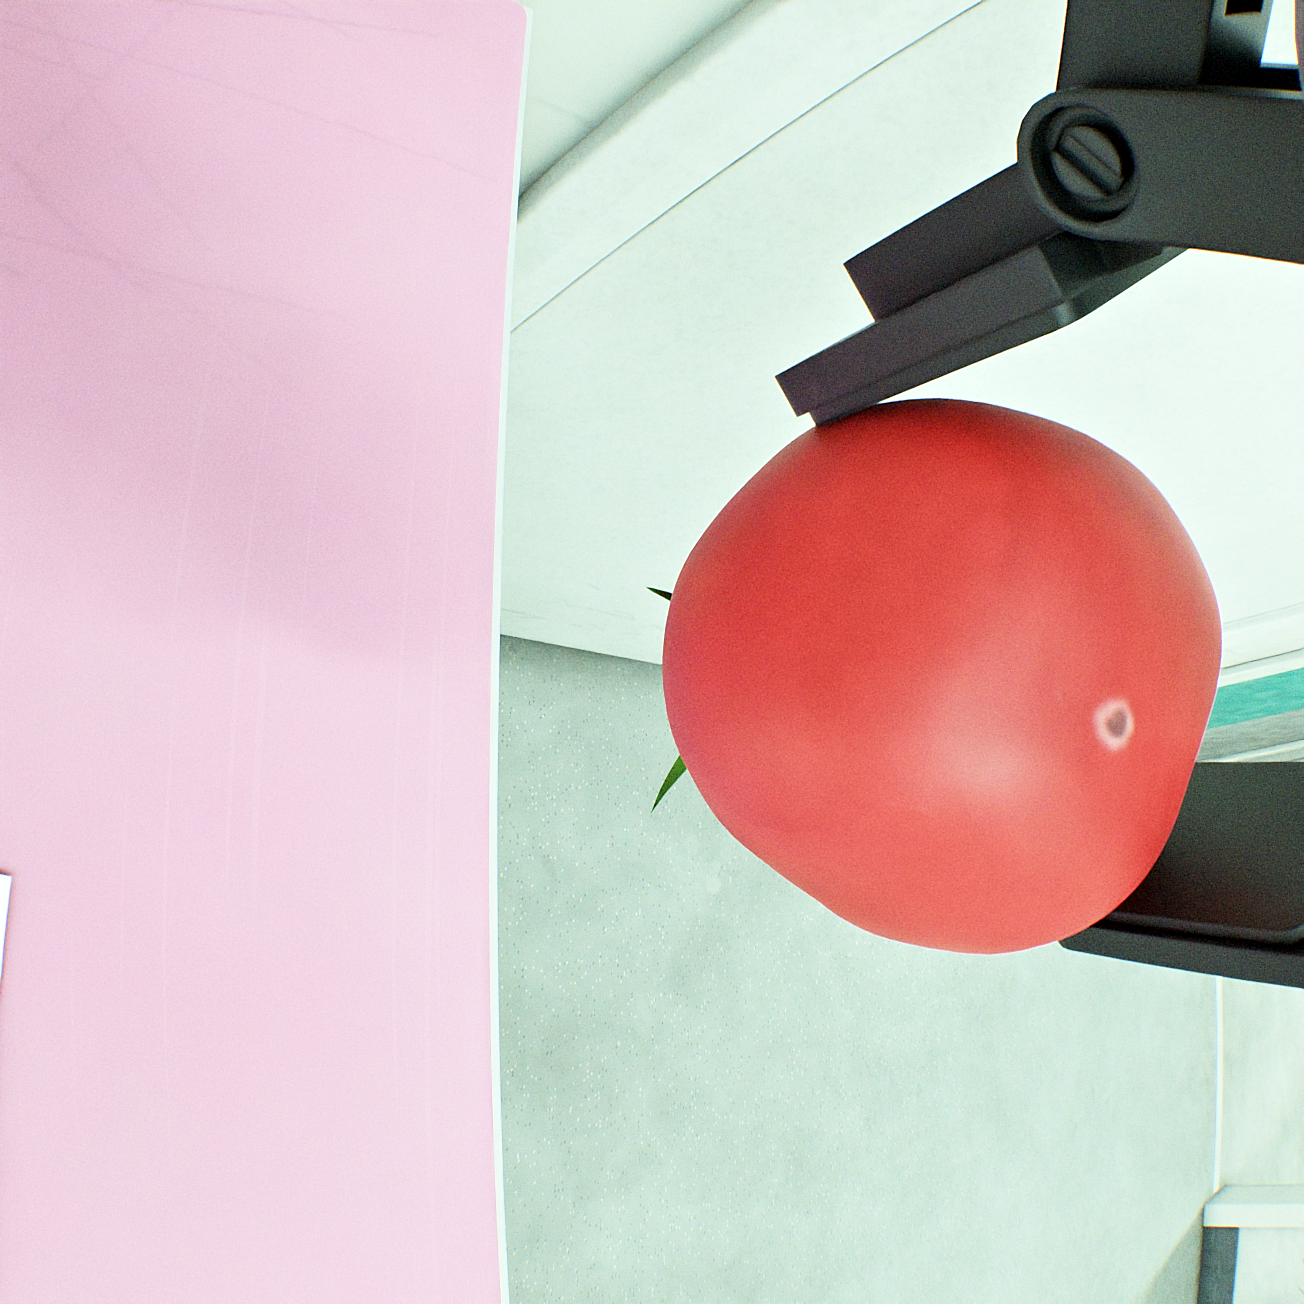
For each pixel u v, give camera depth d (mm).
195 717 153
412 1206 156
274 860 157
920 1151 1348
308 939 157
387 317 194
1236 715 1689
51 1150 120
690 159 379
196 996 142
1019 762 83
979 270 86
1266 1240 1861
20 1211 113
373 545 182
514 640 1098
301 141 188
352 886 165
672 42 331
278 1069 148
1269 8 61
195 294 167
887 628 86
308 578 172
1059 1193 1574
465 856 180
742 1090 1160
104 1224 121
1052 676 83
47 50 151
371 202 197
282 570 169
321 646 171
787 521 96
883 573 87
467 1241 160
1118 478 90
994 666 83
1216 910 97
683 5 313
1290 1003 2646
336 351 185
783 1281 1128
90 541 147
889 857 89
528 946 1021
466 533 196
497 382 211
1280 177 54
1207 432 633
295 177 186
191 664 155
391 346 194
